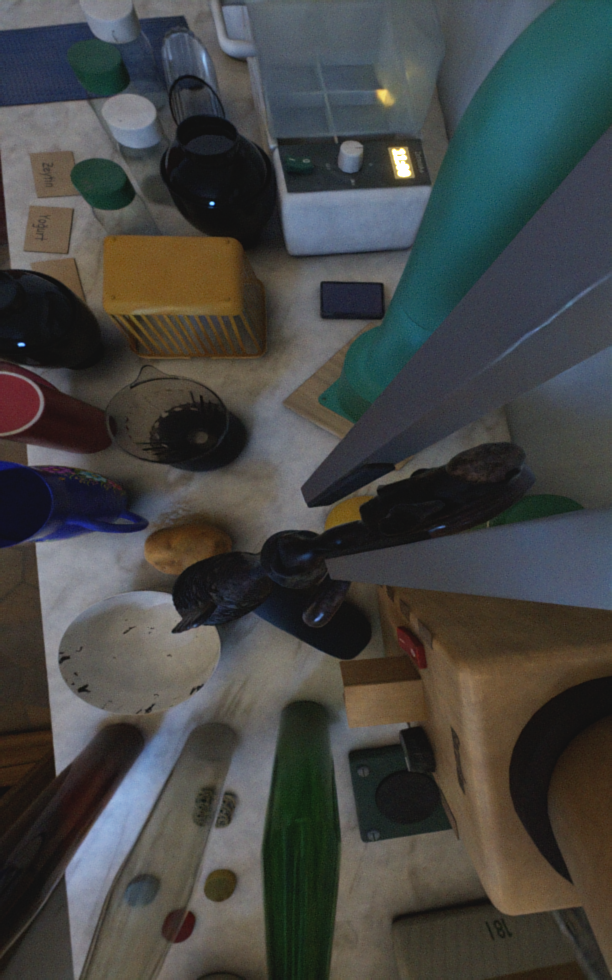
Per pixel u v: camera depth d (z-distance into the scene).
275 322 0.365
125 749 0.318
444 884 0.323
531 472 0.054
